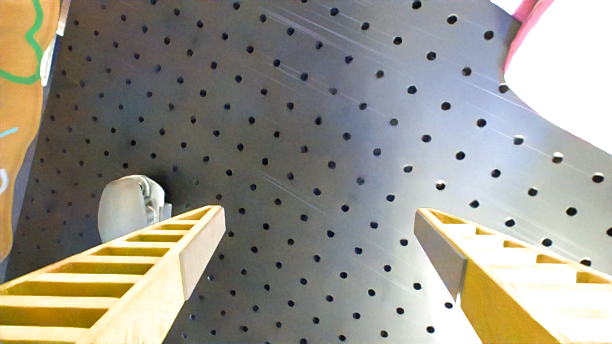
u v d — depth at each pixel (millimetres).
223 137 265
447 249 81
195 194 282
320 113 238
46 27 294
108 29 284
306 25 232
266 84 248
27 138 326
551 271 66
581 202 198
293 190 254
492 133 207
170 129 280
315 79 236
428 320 237
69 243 338
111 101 295
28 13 276
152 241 85
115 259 70
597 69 183
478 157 211
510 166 206
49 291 62
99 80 295
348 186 240
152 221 269
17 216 1689
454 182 218
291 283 266
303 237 257
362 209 239
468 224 92
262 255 271
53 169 329
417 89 216
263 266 272
